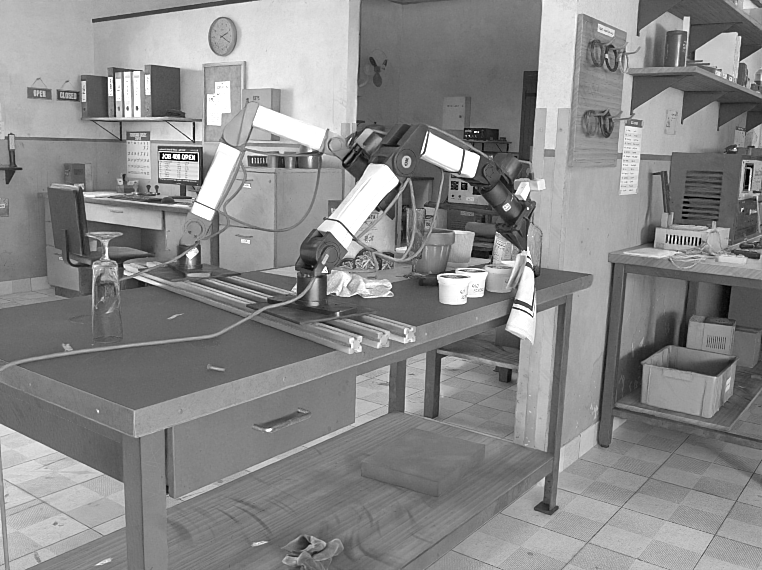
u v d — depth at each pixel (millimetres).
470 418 3376
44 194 5517
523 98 8451
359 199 1585
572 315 2728
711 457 3007
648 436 3218
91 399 1107
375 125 8775
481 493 2191
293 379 1306
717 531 2402
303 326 1468
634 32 2872
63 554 1786
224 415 1225
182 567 1752
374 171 1608
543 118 2532
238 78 5089
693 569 2174
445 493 2184
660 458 2984
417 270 2307
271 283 2050
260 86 4997
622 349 3243
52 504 2442
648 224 3310
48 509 2407
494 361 3141
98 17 6037
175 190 5644
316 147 1941
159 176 5464
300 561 1697
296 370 1309
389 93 9271
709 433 2824
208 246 4558
